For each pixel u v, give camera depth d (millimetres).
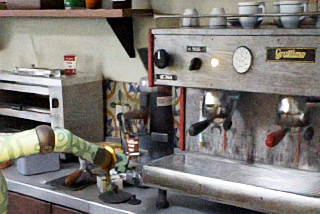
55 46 2860
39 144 1573
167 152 2294
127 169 1897
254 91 1653
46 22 2866
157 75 1864
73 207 2095
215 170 1834
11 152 1548
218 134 1987
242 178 1741
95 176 2323
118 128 2699
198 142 2048
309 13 1505
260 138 1886
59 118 2502
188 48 1767
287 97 1632
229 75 1695
